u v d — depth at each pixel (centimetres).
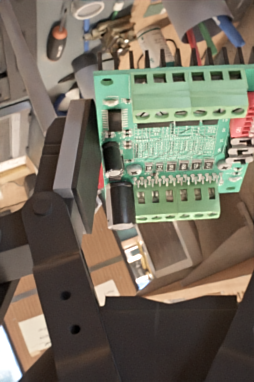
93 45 97.5
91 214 18.0
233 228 159.2
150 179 21.4
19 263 16.4
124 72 15.9
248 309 12.8
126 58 109.9
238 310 12.8
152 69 16.0
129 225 20.9
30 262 16.5
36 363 13.5
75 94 117.6
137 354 13.2
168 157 20.1
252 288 13.1
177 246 148.6
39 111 52.0
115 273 267.1
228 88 15.7
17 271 16.7
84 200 17.2
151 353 13.1
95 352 12.6
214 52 76.5
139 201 21.8
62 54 96.1
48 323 13.3
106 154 18.6
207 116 16.0
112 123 17.7
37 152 126.6
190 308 13.8
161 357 13.1
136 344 13.3
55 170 17.3
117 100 17.0
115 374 12.1
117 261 268.1
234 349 12.3
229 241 143.8
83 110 18.1
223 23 81.3
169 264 161.7
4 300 16.7
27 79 52.4
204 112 15.9
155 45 98.3
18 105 108.5
